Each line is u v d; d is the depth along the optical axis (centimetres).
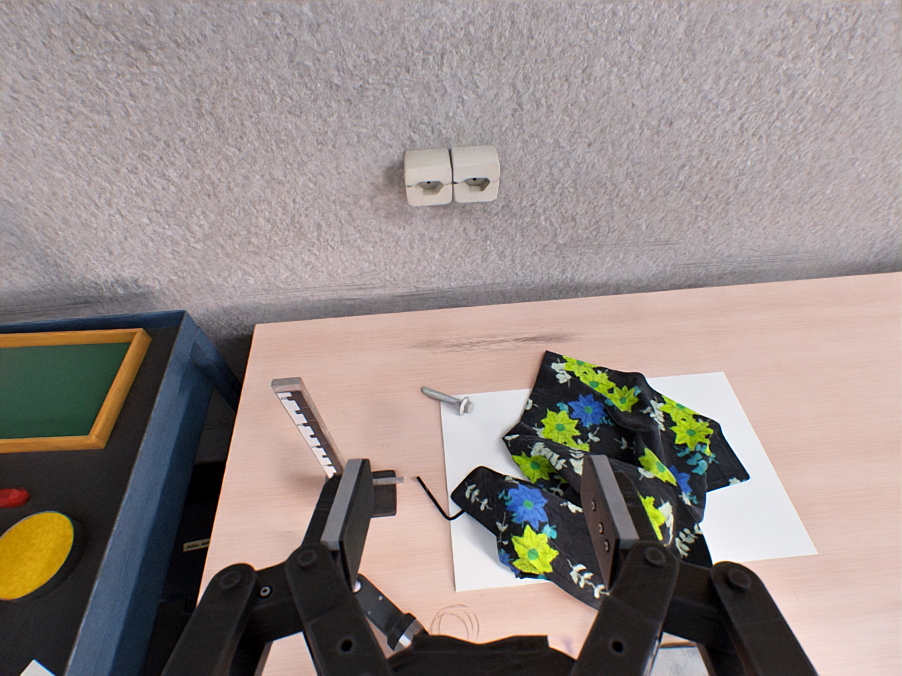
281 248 76.4
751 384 72.1
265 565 58.0
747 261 88.9
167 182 65.3
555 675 9.9
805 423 68.0
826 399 70.2
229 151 62.5
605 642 9.8
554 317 80.9
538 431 67.2
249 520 61.3
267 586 12.4
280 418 70.2
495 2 51.6
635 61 57.9
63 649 48.3
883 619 53.2
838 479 63.0
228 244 74.8
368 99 58.7
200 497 126.3
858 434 66.8
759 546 57.8
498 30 53.8
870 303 81.3
